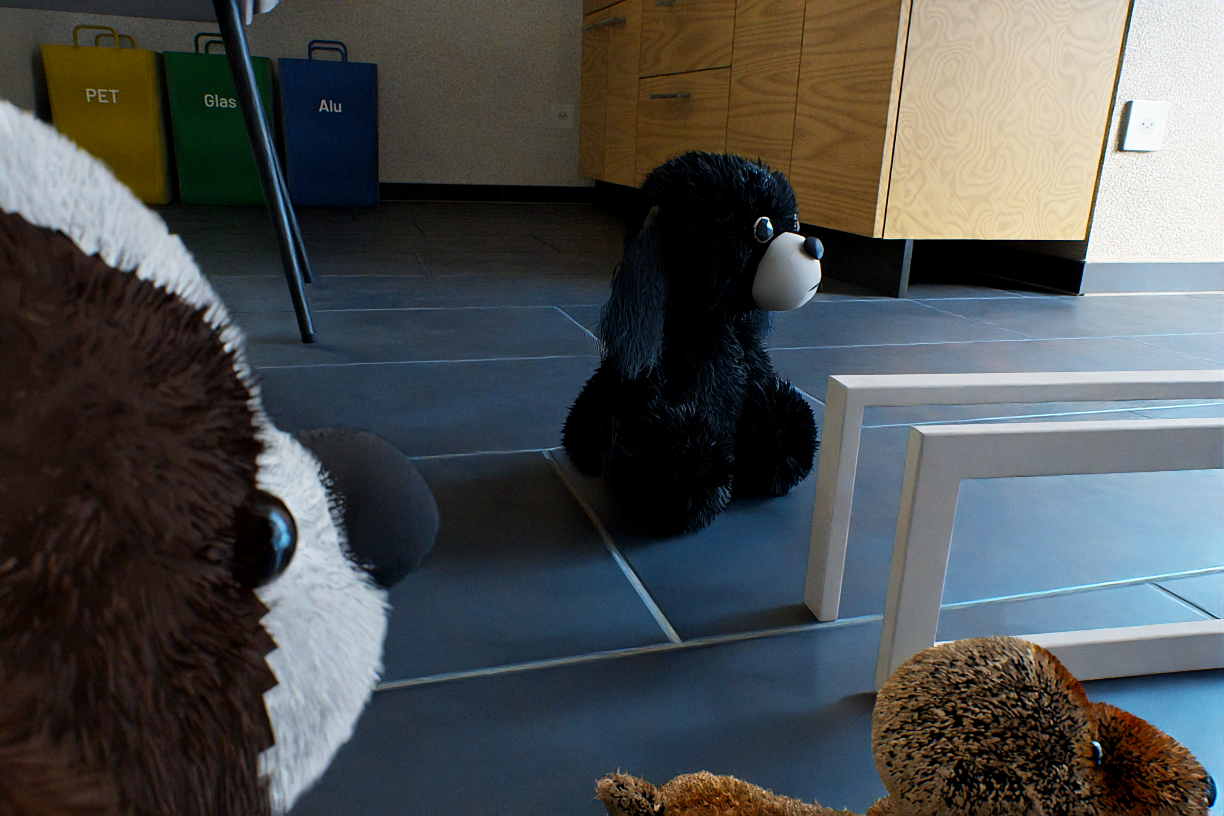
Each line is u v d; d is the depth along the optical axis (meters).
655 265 0.580
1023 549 0.597
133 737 0.100
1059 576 0.561
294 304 1.059
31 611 0.086
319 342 1.076
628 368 0.563
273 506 0.125
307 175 2.710
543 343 1.117
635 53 2.557
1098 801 0.229
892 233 1.508
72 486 0.090
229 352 0.121
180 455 0.106
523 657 0.452
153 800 0.111
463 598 0.506
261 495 0.119
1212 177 1.678
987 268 1.875
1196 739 0.410
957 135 1.491
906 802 0.244
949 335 1.262
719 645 0.470
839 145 1.582
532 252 1.936
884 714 0.253
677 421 0.583
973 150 1.508
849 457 0.470
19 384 0.088
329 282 1.478
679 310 0.612
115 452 0.096
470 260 1.784
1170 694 0.443
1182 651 0.456
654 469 0.573
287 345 1.056
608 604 0.506
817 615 0.498
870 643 0.478
